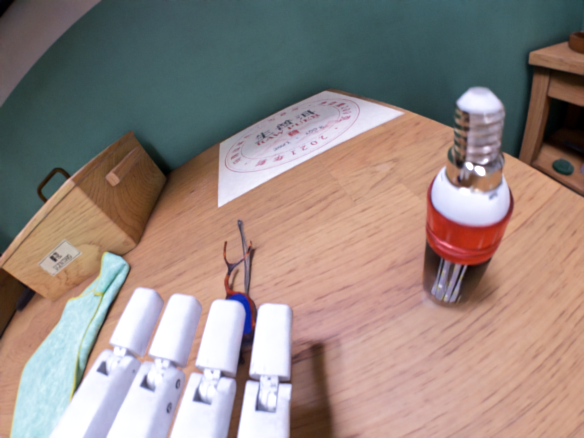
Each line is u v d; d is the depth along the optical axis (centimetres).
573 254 7.3
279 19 35.3
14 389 15.2
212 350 6.8
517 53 48.2
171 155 45.9
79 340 17.0
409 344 9.0
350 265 13.7
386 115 26.3
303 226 17.8
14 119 27.5
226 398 5.5
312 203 19.4
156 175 40.8
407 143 20.4
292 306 13.2
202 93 40.4
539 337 6.2
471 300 9.0
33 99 27.6
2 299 36.7
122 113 37.2
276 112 46.1
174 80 37.1
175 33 31.9
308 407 8.6
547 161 66.4
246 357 11.6
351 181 19.5
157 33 30.8
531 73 54.0
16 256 21.6
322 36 39.1
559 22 41.6
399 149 20.2
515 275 8.6
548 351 5.6
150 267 22.5
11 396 14.3
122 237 26.2
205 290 16.8
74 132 35.1
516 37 44.6
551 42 46.7
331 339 10.8
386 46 42.6
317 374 9.7
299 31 37.6
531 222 9.8
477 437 5.0
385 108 28.0
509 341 6.9
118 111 36.6
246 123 46.8
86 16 23.9
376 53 43.3
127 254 27.5
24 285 39.6
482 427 5.2
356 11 36.8
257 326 7.8
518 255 9.1
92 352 15.9
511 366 6.2
